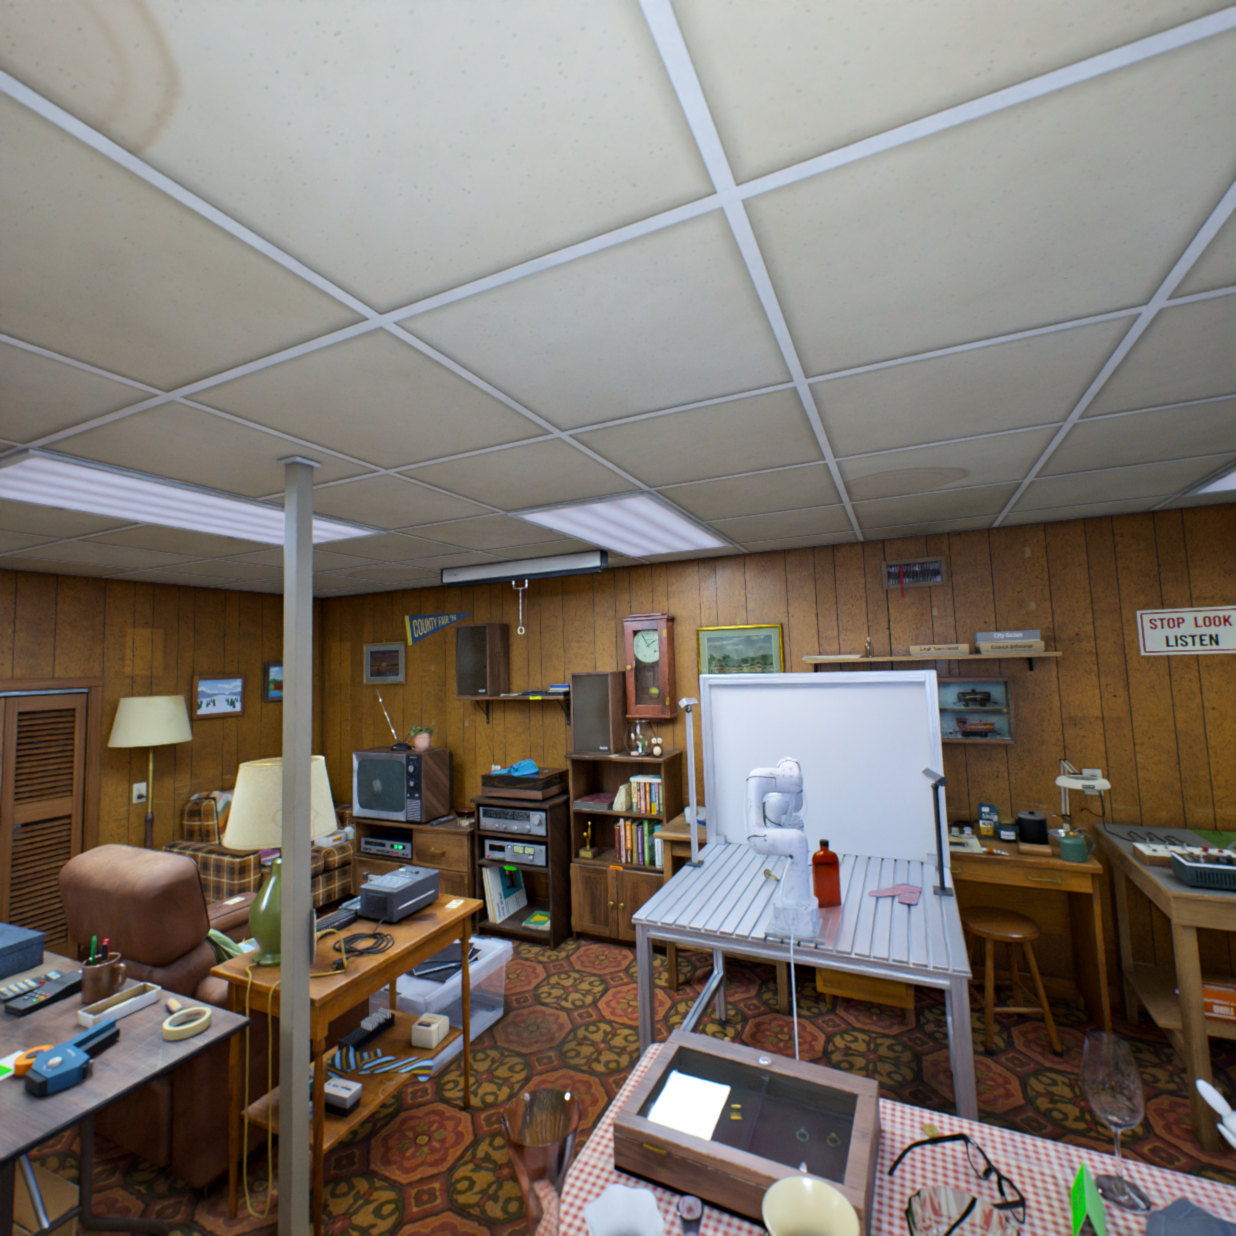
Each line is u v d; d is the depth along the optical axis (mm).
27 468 1701
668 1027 2674
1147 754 2721
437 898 2297
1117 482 2275
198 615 4116
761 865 2465
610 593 3898
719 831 2785
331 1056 2083
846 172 765
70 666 3467
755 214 832
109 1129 1999
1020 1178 999
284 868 1640
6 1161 1118
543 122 680
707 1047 1233
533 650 4119
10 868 3193
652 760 3366
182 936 1940
